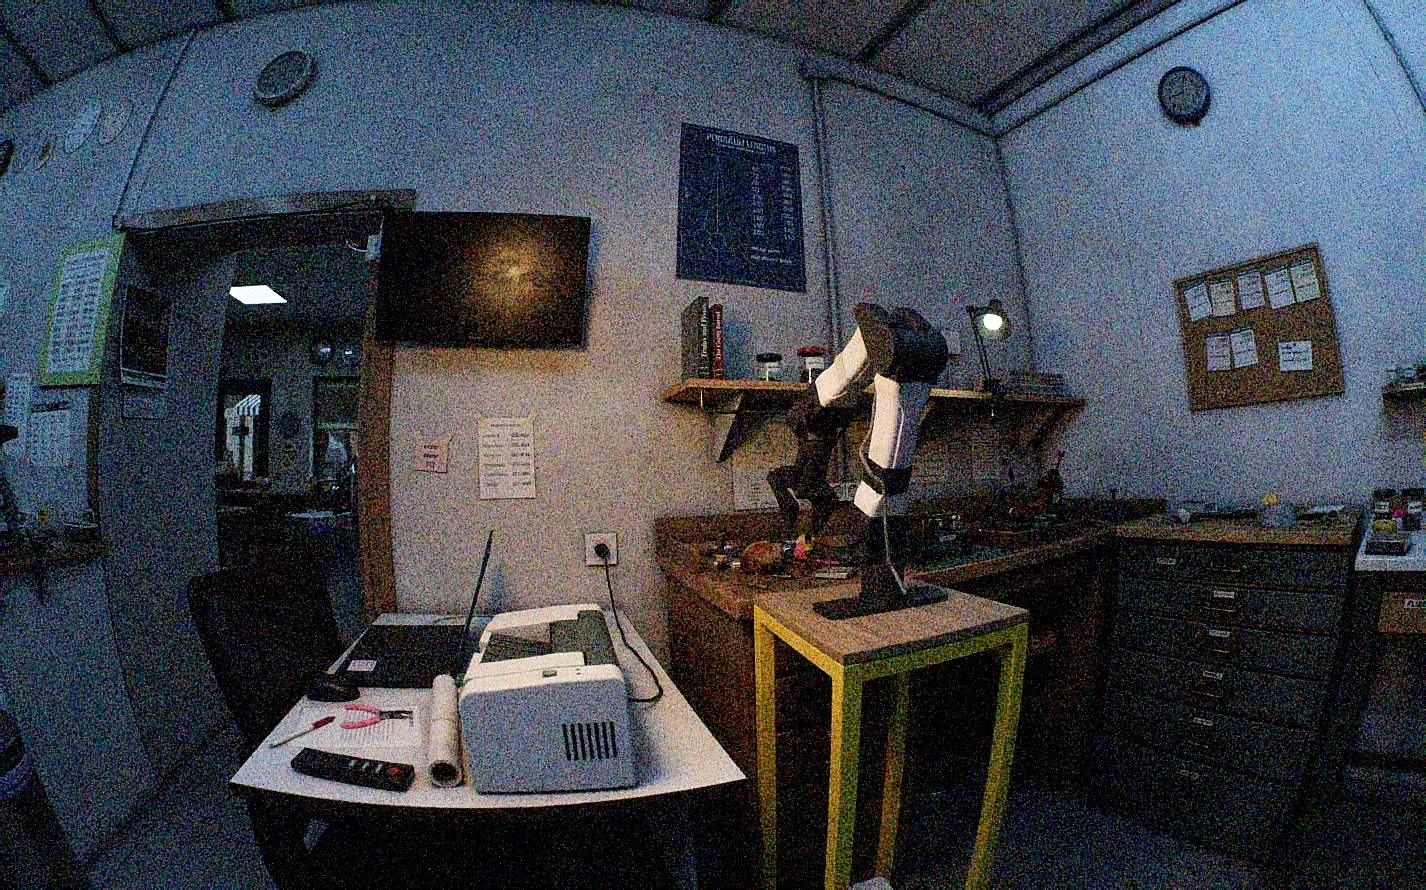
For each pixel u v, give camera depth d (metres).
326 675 0.650
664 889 1.053
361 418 1.211
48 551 0.494
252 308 4.076
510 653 0.672
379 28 1.226
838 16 1.652
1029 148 2.027
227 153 1.021
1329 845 0.473
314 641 0.804
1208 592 0.987
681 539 1.484
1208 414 1.364
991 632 0.637
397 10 1.248
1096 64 1.597
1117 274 1.693
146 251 0.977
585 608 0.846
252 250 2.879
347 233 1.803
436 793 0.467
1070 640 1.400
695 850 0.578
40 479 0.639
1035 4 1.423
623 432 1.475
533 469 1.372
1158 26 1.271
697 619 1.181
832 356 1.739
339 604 2.478
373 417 1.211
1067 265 1.916
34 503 0.612
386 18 1.234
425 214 1.146
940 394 1.567
